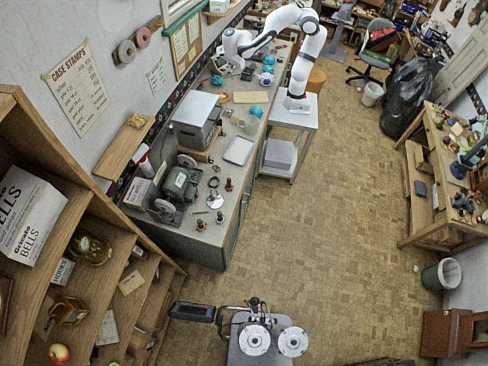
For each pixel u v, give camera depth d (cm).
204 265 190.4
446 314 147.5
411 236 189.3
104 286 73.6
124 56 81.8
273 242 203.9
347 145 263.4
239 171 132.1
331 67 341.1
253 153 139.0
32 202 41.1
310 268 194.6
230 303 177.2
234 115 152.6
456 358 131.6
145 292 105.1
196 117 110.8
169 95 137.5
